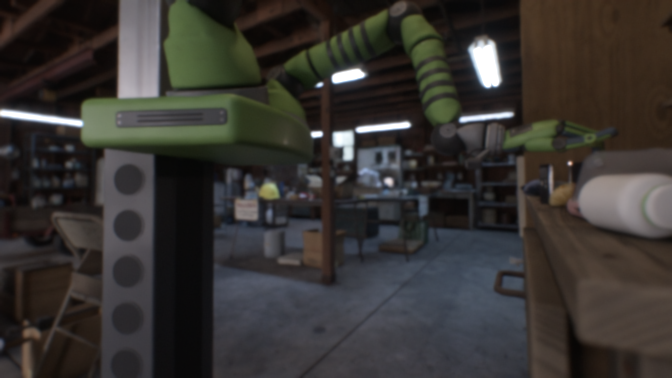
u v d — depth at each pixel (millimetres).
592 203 332
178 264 698
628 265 197
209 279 831
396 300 2359
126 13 662
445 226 6098
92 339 1495
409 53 767
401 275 2997
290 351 1651
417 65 720
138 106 477
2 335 1847
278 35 3727
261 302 2336
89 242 1268
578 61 1354
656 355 155
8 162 5407
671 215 269
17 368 1513
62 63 3951
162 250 646
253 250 4167
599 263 202
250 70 517
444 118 637
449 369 1483
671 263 201
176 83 491
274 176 8932
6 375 1458
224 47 475
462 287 2643
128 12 661
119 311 628
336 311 2163
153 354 620
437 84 667
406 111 6980
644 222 285
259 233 5596
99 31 3654
